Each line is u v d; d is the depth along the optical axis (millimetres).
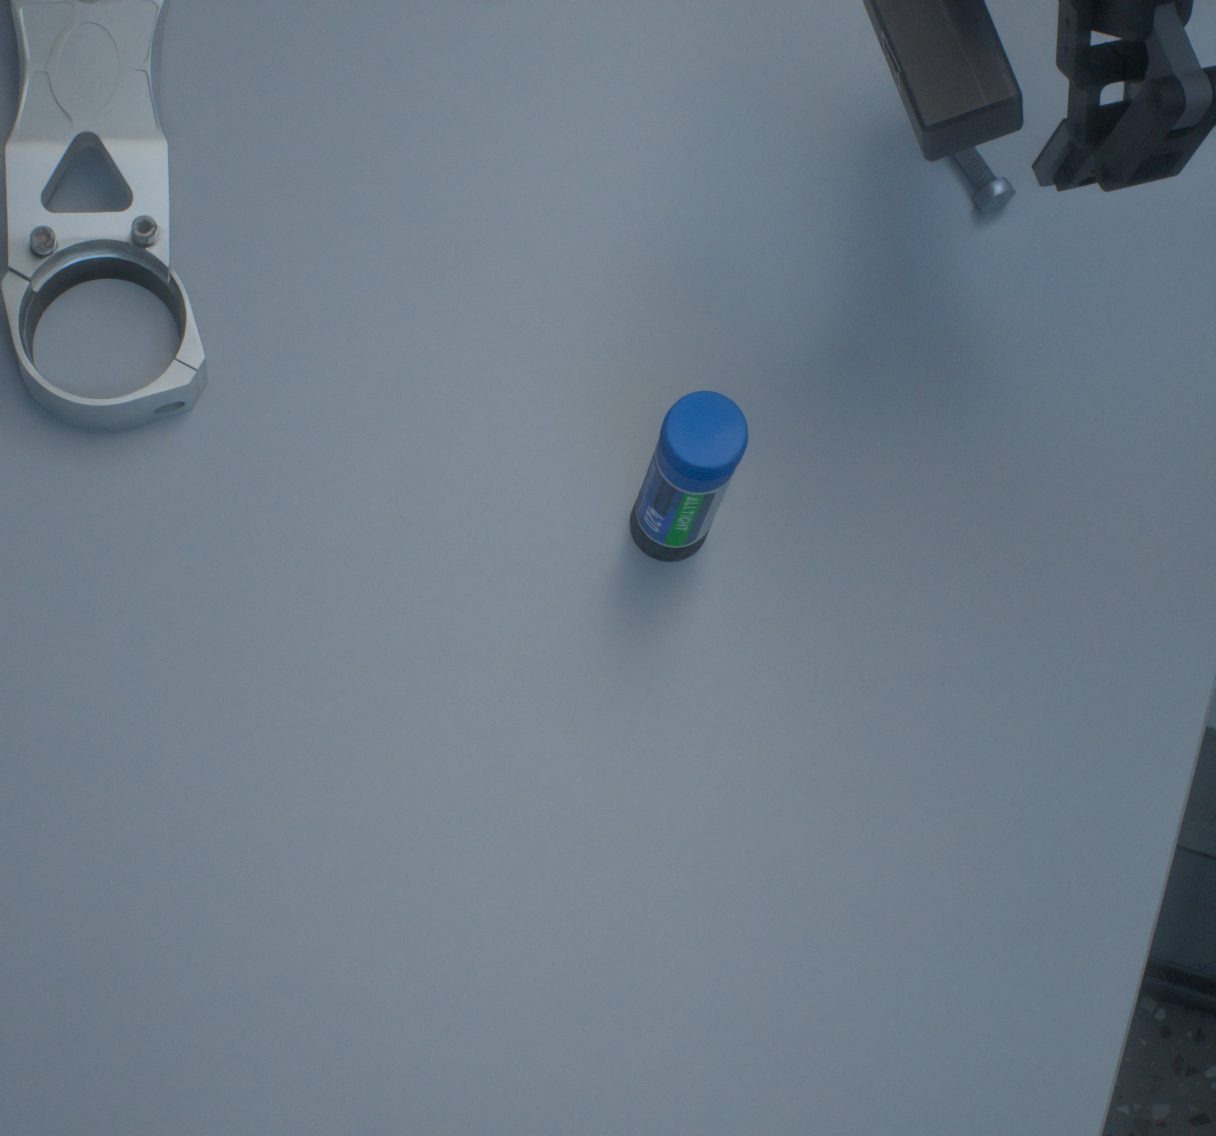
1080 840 962
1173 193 1035
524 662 961
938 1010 941
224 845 934
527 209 1009
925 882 953
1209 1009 1665
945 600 982
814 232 1016
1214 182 1038
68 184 995
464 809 945
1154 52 860
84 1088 907
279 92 1013
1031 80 1042
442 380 987
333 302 992
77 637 949
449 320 994
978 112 821
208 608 956
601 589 971
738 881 947
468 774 949
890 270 1015
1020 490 996
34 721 940
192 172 1001
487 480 979
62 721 941
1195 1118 1666
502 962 932
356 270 996
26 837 929
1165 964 1627
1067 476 999
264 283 991
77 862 928
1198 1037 1680
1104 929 954
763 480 988
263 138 1007
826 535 984
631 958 936
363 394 983
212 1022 917
